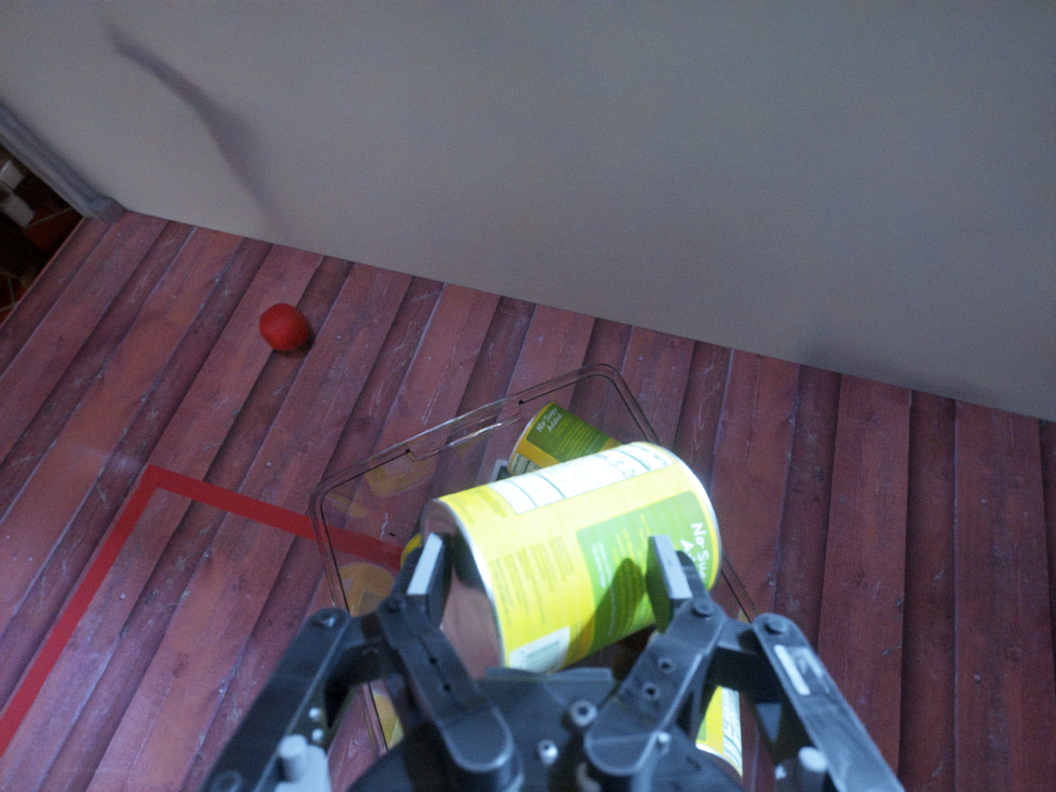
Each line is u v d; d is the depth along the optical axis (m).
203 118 0.621
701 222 0.542
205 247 0.841
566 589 0.189
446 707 0.119
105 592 0.642
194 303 0.800
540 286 0.729
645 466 0.230
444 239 0.696
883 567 0.612
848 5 0.342
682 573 0.174
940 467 0.653
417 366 0.741
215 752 0.571
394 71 0.487
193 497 0.683
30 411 0.742
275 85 0.544
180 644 0.615
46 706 0.596
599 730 0.110
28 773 0.572
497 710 0.115
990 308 0.533
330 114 0.557
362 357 0.751
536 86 0.459
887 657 0.576
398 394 0.726
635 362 0.728
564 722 0.122
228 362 0.758
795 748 0.125
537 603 0.183
